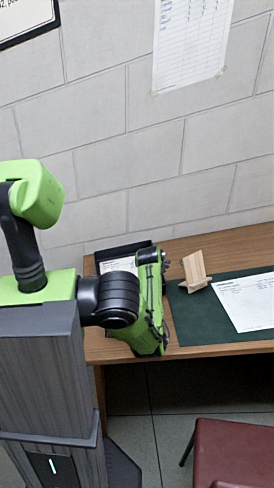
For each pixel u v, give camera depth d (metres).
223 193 1.345
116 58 1.084
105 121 1.219
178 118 1.180
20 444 0.880
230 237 1.402
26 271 0.653
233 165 1.265
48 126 1.258
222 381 1.807
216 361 1.894
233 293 1.205
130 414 1.850
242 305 1.159
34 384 0.663
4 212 0.575
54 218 0.603
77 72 1.125
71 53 1.091
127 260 1.502
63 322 0.545
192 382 1.857
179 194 1.373
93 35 1.051
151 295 0.985
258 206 1.362
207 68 1.069
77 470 0.916
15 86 1.180
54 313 0.566
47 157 1.340
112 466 1.447
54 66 1.122
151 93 1.137
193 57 1.054
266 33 0.992
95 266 1.470
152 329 0.797
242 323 1.113
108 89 1.148
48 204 0.572
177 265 1.393
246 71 1.062
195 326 1.165
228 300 1.192
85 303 0.689
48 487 1.088
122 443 1.759
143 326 0.751
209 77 1.084
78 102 1.188
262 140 1.192
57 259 1.696
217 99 1.125
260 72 1.059
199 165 1.282
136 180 1.356
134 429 1.787
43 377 0.636
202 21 0.992
